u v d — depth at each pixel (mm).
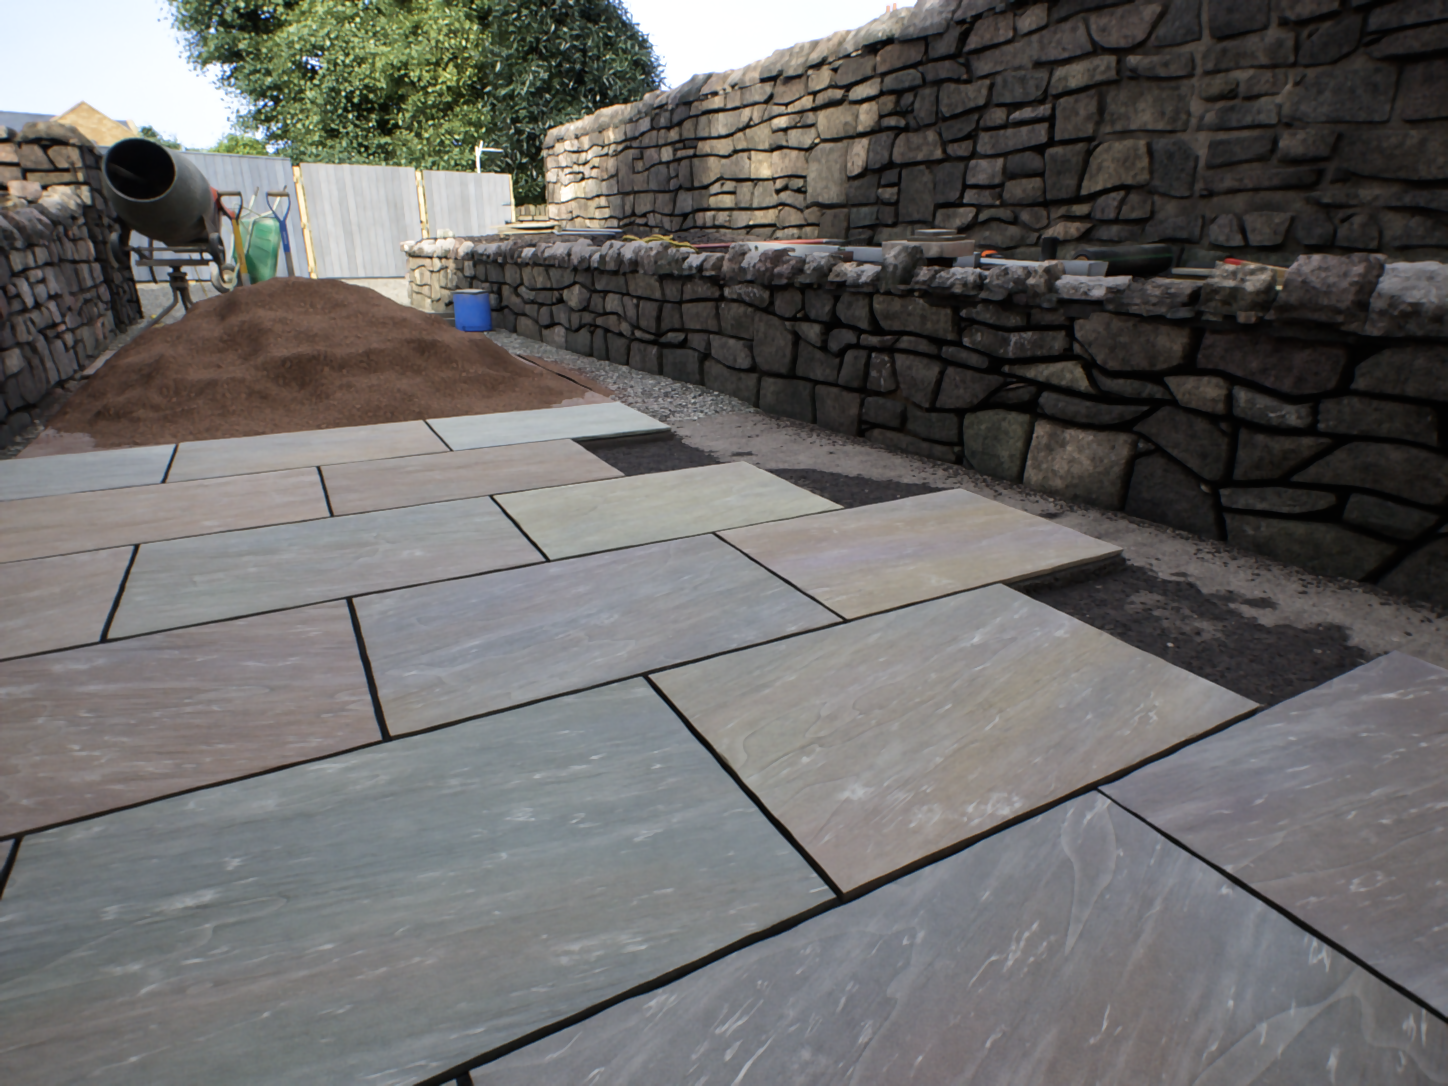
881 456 3220
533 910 953
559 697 1414
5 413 3149
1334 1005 838
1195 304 2316
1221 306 2226
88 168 6527
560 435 3228
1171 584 2041
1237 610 1902
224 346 3826
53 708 1345
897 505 2419
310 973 869
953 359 2997
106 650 1542
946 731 1309
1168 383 2373
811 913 967
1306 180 2717
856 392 3484
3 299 3483
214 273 9620
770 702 1387
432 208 14529
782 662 1520
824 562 1989
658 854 1042
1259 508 2225
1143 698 1405
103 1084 749
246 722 1317
